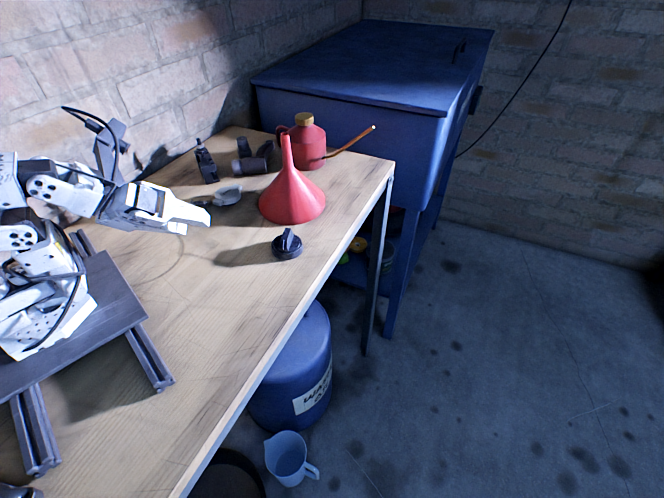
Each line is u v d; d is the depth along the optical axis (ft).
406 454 3.370
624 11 3.452
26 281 1.186
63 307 1.324
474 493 3.136
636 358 4.083
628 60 3.672
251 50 2.827
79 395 1.210
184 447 1.087
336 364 4.060
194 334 1.385
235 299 1.512
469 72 2.766
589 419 3.591
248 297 1.519
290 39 3.264
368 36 3.656
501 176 5.073
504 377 3.928
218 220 1.914
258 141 2.599
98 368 1.282
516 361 4.068
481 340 4.275
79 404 1.187
